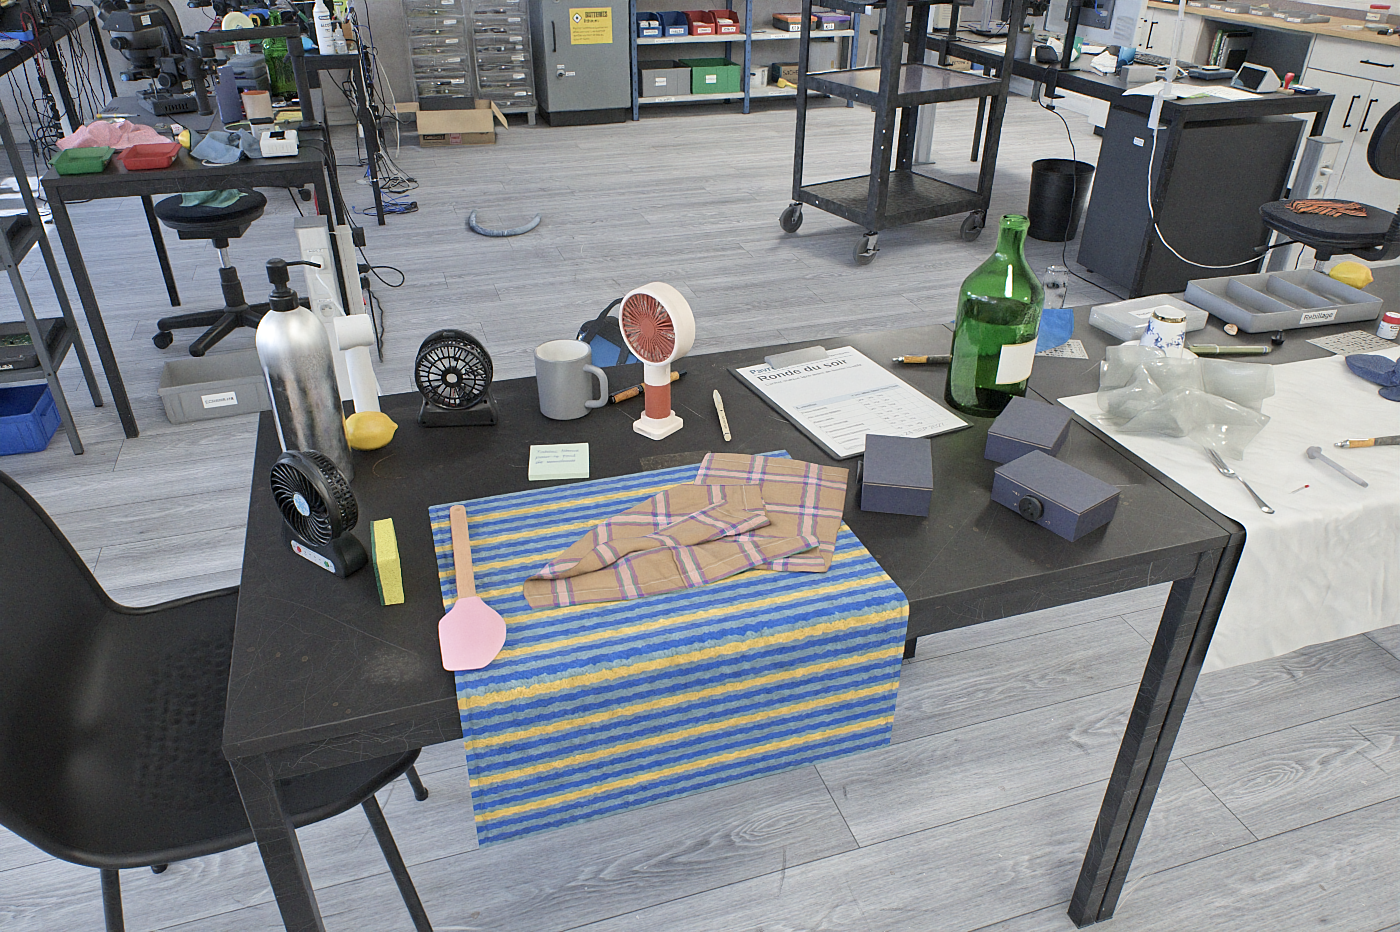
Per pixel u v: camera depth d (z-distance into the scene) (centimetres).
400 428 137.5
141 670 133.9
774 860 164.7
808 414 141.0
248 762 89.2
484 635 97.4
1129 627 216.3
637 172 544.4
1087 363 157.2
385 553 102.5
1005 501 121.1
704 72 658.9
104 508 254.5
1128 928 154.4
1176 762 183.4
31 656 119.5
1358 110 456.5
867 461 122.1
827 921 155.1
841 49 716.4
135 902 157.3
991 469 128.9
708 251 430.8
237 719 90.1
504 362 331.8
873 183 400.1
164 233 448.1
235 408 296.9
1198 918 155.9
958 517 119.2
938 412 141.7
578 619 101.9
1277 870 163.5
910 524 117.9
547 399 138.3
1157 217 357.4
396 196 501.4
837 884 160.8
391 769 115.1
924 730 189.9
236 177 260.9
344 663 96.6
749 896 158.8
